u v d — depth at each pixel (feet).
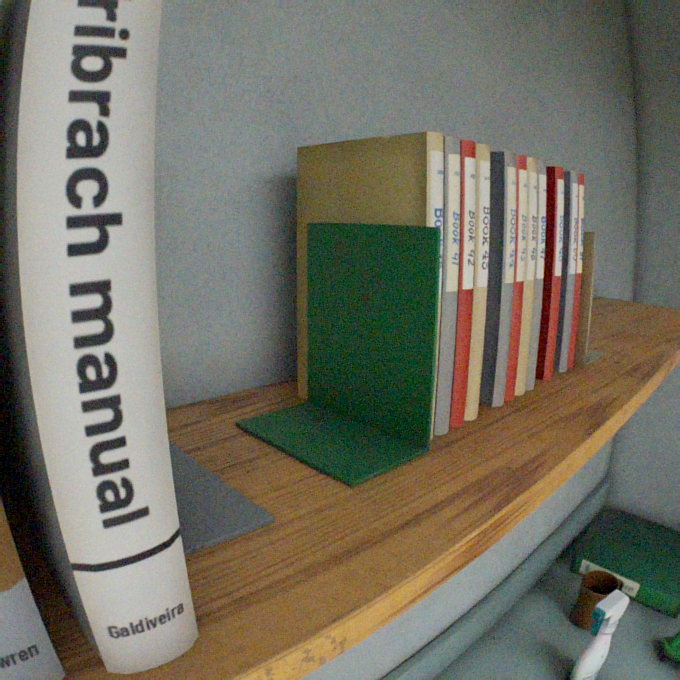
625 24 3.191
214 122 1.187
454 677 2.441
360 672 2.046
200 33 1.106
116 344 0.395
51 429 0.376
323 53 1.359
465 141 0.988
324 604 0.581
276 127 1.307
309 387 1.248
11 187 0.356
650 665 2.204
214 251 1.257
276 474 0.919
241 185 1.273
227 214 1.262
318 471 0.932
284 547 0.701
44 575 0.583
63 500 0.390
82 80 0.333
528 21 2.098
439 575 0.678
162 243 1.162
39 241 0.345
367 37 1.455
